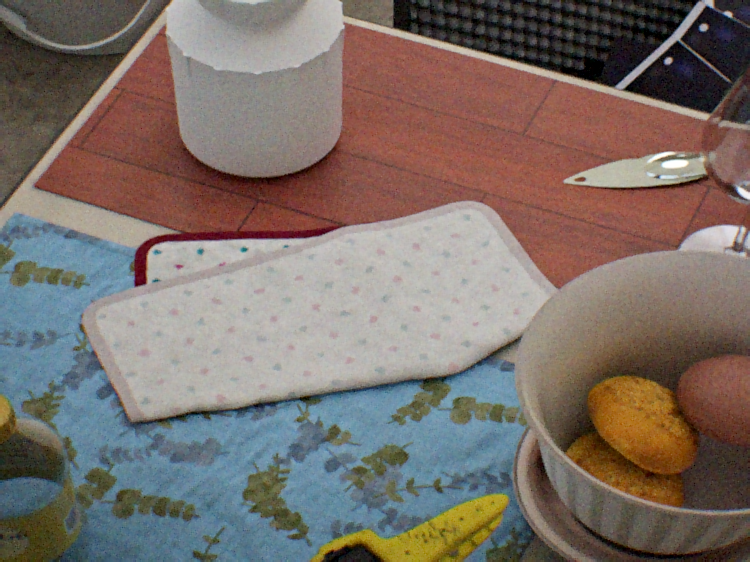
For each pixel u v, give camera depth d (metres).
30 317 1.233
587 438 1.121
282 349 1.218
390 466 1.168
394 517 1.144
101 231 1.283
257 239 1.276
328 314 1.234
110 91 1.363
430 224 1.288
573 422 1.143
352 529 1.138
